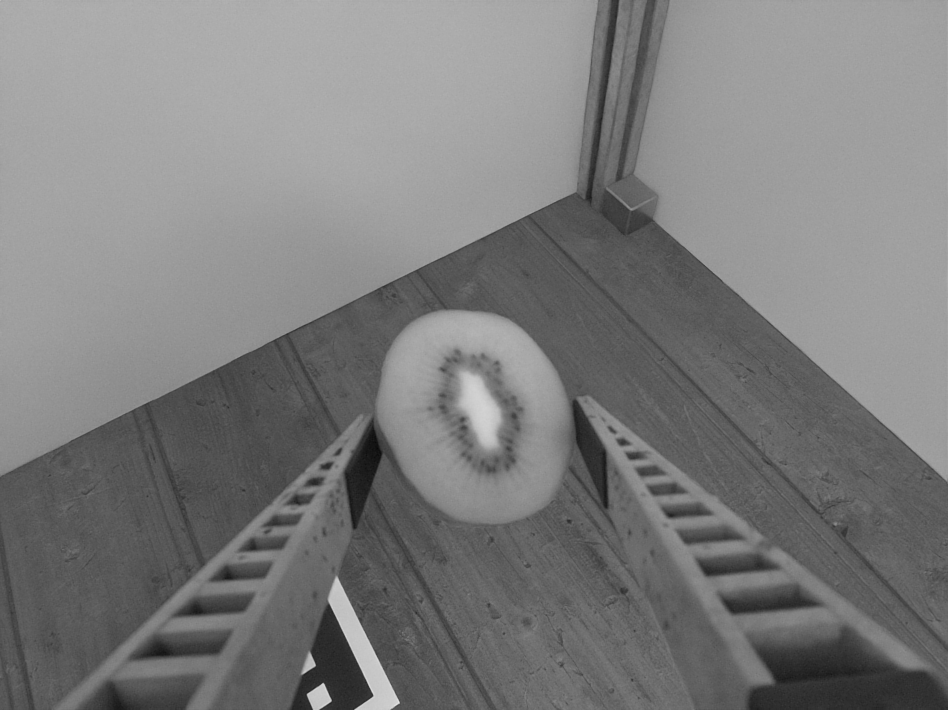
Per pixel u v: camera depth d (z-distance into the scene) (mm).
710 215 538
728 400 497
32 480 485
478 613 415
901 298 412
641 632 403
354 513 133
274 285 505
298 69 385
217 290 476
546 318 552
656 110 534
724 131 479
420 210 536
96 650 411
